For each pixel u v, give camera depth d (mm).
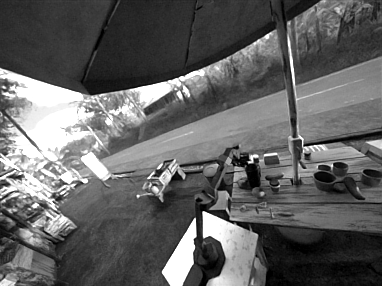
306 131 2001
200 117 8513
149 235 1624
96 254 1674
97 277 1323
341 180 590
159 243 1445
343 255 698
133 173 4409
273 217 604
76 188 7431
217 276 493
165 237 1493
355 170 594
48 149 45820
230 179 1971
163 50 794
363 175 514
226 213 1098
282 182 772
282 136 2227
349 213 461
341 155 715
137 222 1979
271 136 2416
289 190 698
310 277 690
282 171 851
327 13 7195
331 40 5987
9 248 1061
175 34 744
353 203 485
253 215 673
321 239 764
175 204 2008
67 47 380
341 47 5244
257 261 811
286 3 781
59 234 2615
